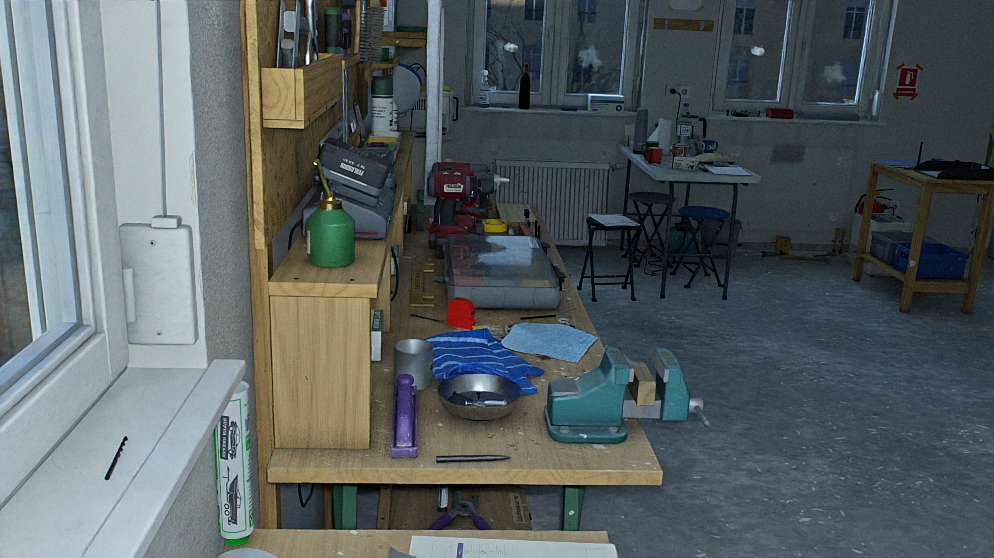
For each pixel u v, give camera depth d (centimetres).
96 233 101.5
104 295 103.9
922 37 602.7
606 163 609.2
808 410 373.7
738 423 358.7
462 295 211.2
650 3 586.4
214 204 121.1
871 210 555.9
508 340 190.8
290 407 140.3
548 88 606.6
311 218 142.5
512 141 607.4
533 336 193.3
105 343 104.4
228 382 114.5
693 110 608.2
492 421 155.0
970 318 504.4
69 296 99.5
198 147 112.5
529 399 164.5
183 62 107.6
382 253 152.5
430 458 141.2
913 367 426.7
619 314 486.1
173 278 112.3
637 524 283.5
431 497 243.1
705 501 298.9
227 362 120.8
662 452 331.8
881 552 273.8
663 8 587.7
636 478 140.4
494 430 151.6
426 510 236.7
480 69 600.5
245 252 141.1
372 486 299.6
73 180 98.4
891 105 614.9
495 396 161.8
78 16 94.8
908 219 639.4
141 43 106.7
